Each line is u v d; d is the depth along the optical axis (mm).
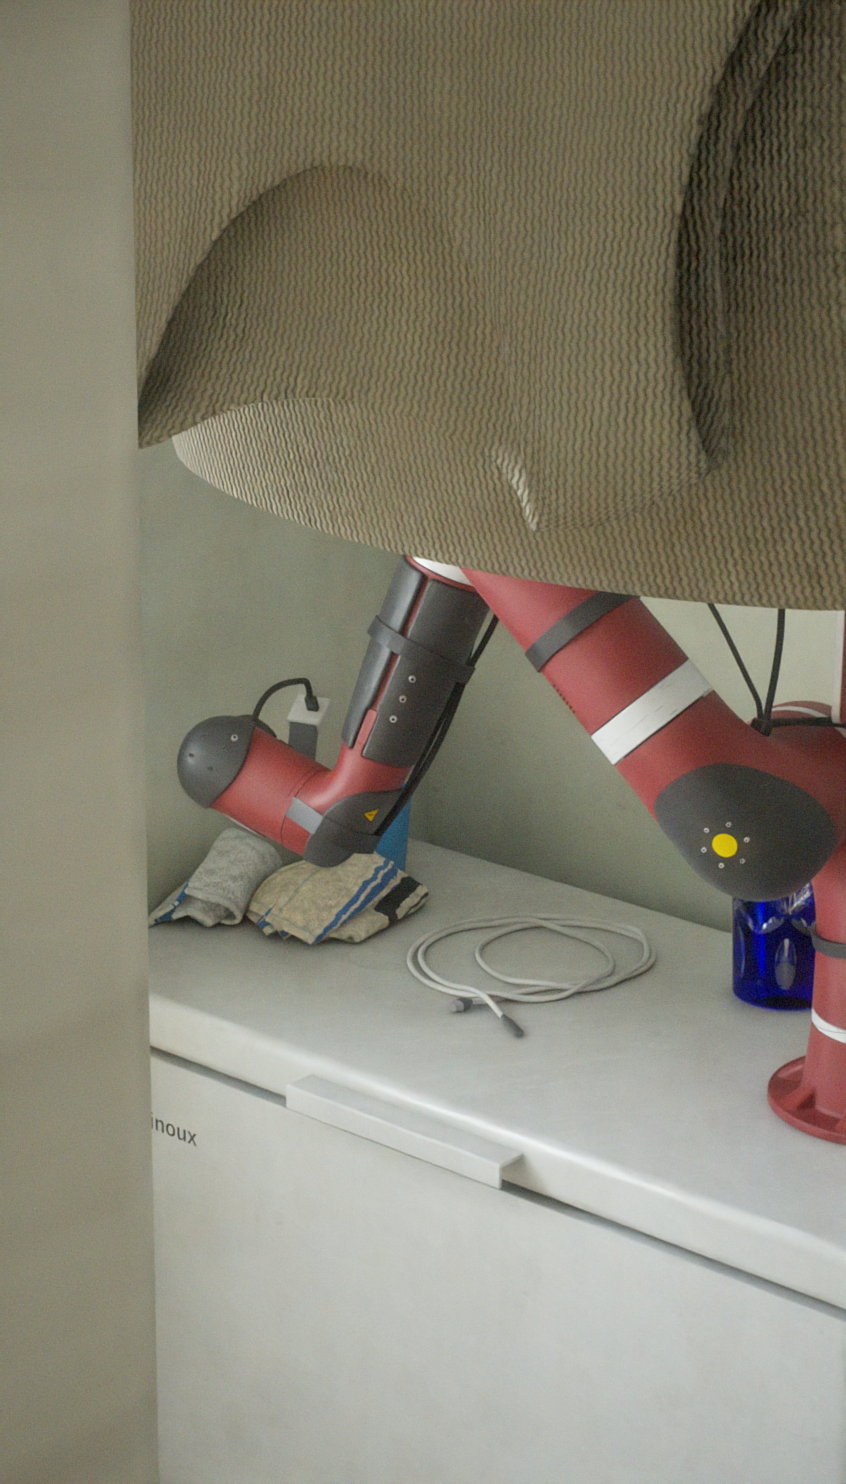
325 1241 3022
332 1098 2922
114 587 88
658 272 1031
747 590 1124
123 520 88
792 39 1026
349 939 3251
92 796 89
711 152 1031
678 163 1018
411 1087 2907
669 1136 2809
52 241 83
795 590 1114
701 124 1011
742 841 2602
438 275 1126
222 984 3141
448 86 1083
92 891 90
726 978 3169
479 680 3592
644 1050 2993
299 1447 3117
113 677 88
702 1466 2762
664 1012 3083
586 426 1059
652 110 1021
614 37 1027
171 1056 3130
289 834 2921
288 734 3474
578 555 1158
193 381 1203
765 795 2603
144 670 3280
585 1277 2804
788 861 2611
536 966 3195
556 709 3525
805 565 1105
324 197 1150
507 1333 2886
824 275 1052
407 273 1136
